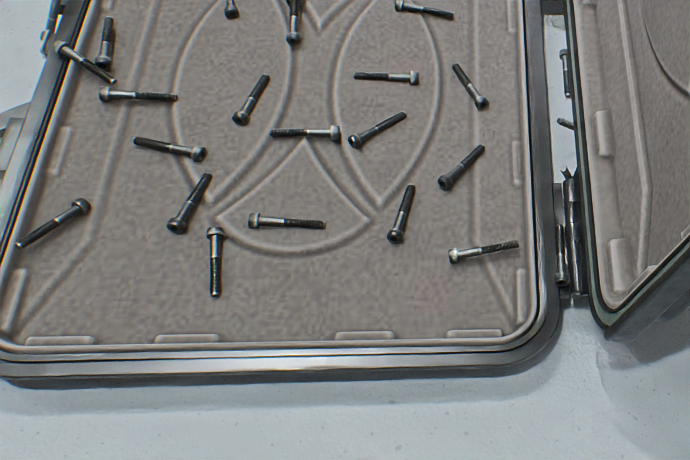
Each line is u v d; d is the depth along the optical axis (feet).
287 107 1.869
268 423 1.542
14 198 1.592
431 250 1.740
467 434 1.600
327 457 1.529
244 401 1.555
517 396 1.659
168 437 1.497
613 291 1.629
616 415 1.676
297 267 1.664
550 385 1.685
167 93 1.803
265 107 1.847
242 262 1.647
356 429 1.566
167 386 1.544
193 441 1.501
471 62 2.042
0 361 1.434
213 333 1.561
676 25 1.709
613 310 1.571
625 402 1.695
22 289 1.526
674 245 1.570
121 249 1.615
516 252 1.762
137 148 1.741
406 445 1.567
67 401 1.498
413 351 1.576
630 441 1.653
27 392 1.493
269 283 1.634
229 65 1.888
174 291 1.590
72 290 1.554
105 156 1.711
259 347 1.533
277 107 1.854
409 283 1.690
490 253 1.756
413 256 1.725
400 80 1.948
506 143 1.912
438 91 1.966
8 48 1.875
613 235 1.709
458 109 1.954
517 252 1.762
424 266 1.717
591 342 1.753
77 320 1.526
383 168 1.818
